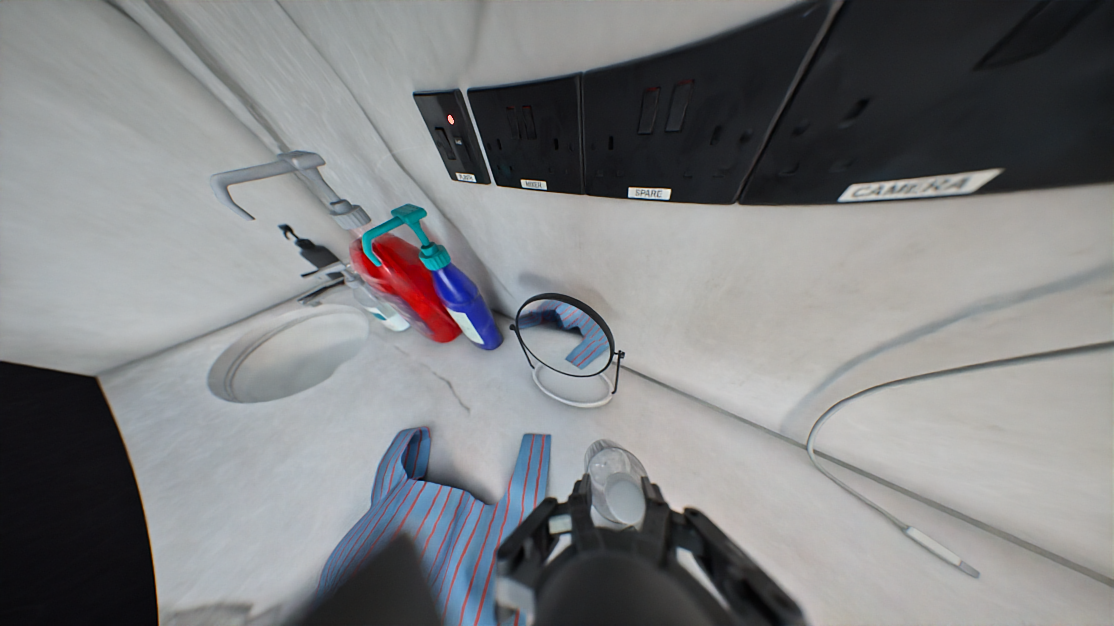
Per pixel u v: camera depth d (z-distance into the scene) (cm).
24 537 76.7
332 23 32.5
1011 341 19.9
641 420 42.0
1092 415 21.4
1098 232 16.1
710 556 14.6
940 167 15.5
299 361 83.1
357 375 59.1
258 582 37.8
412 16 26.1
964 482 29.2
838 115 15.5
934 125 14.8
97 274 66.2
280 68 44.7
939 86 14.2
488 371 53.9
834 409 28.3
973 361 21.4
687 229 23.9
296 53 39.9
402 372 57.6
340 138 49.0
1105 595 29.8
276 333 80.8
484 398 49.6
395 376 57.1
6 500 73.0
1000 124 14.4
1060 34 13.2
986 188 15.5
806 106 15.7
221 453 51.5
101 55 61.2
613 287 34.9
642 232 26.6
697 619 7.9
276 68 45.4
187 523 44.6
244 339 75.7
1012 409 22.8
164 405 61.6
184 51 59.9
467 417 47.4
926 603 29.0
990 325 19.7
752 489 34.5
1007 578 30.0
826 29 14.4
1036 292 18.1
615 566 8.6
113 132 63.0
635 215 25.7
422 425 47.9
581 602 7.7
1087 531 27.6
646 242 27.2
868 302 21.2
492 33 22.7
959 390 23.2
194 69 63.5
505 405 47.8
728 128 17.6
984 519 31.4
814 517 32.5
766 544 31.4
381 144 42.8
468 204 40.4
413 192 47.6
